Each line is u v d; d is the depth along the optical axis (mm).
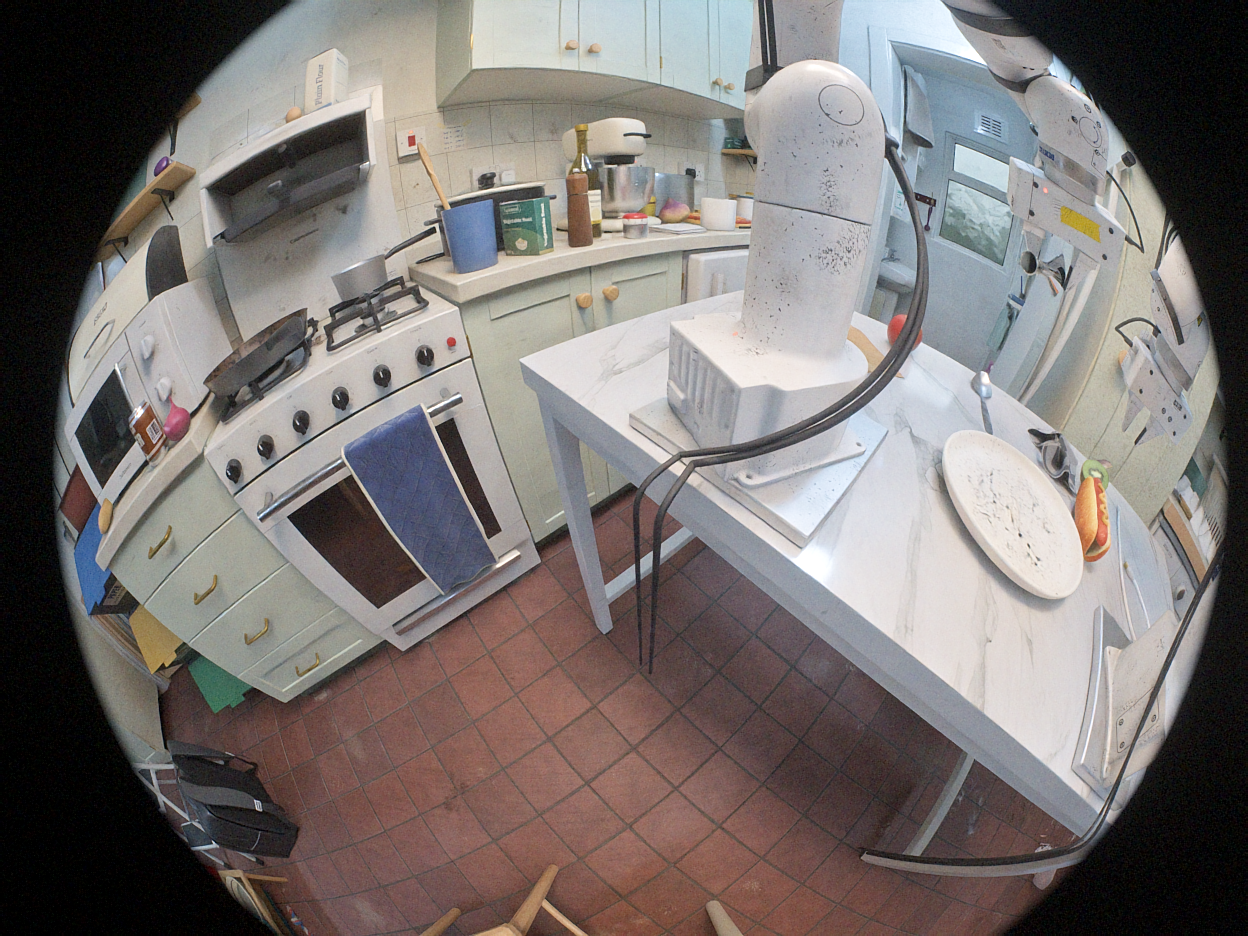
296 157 338
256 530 427
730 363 213
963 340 1853
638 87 695
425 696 805
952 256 1596
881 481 261
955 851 312
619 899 432
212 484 322
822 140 117
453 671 874
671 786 674
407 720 740
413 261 842
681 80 684
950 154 1125
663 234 806
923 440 302
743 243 941
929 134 862
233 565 394
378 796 542
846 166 124
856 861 425
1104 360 250
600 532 1255
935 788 515
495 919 335
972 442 281
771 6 82
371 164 419
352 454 465
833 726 745
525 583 1105
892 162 125
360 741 653
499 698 832
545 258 603
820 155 124
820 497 233
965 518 207
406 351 515
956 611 172
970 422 331
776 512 225
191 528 293
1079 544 162
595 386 360
